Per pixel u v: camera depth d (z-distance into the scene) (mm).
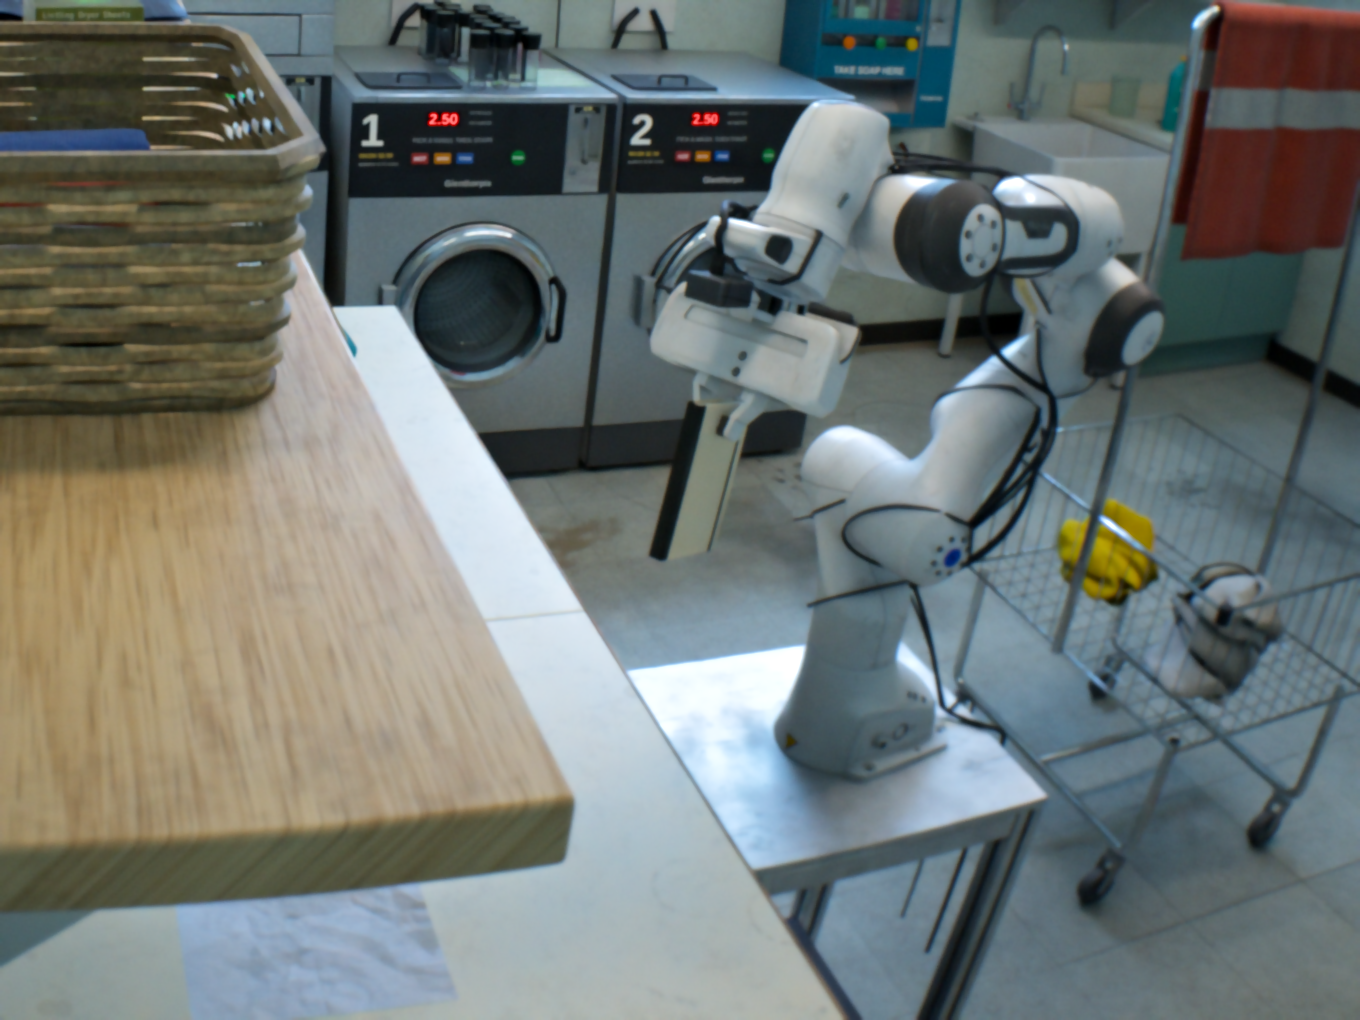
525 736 345
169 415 530
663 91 3529
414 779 327
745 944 998
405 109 3338
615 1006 936
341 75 3530
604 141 3467
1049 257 1202
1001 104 4613
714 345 1180
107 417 525
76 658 370
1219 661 2009
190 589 410
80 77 771
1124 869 2108
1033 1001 1826
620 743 1275
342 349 605
